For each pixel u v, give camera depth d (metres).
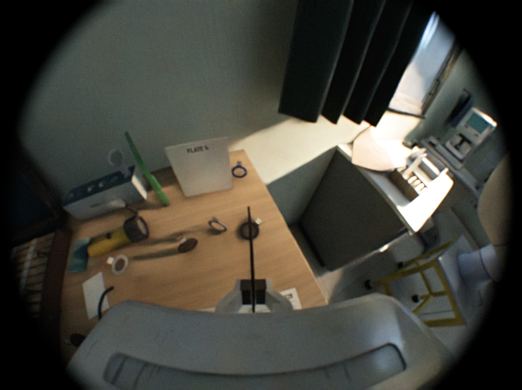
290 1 0.170
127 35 0.134
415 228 0.355
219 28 0.187
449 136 1.238
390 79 0.219
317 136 0.515
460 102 0.725
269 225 0.296
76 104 0.163
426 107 0.633
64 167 0.224
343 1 0.102
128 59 0.164
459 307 0.283
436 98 0.560
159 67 0.202
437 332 0.592
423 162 0.547
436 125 0.884
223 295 0.216
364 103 0.254
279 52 0.257
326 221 0.812
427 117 0.705
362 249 0.597
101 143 0.246
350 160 0.547
